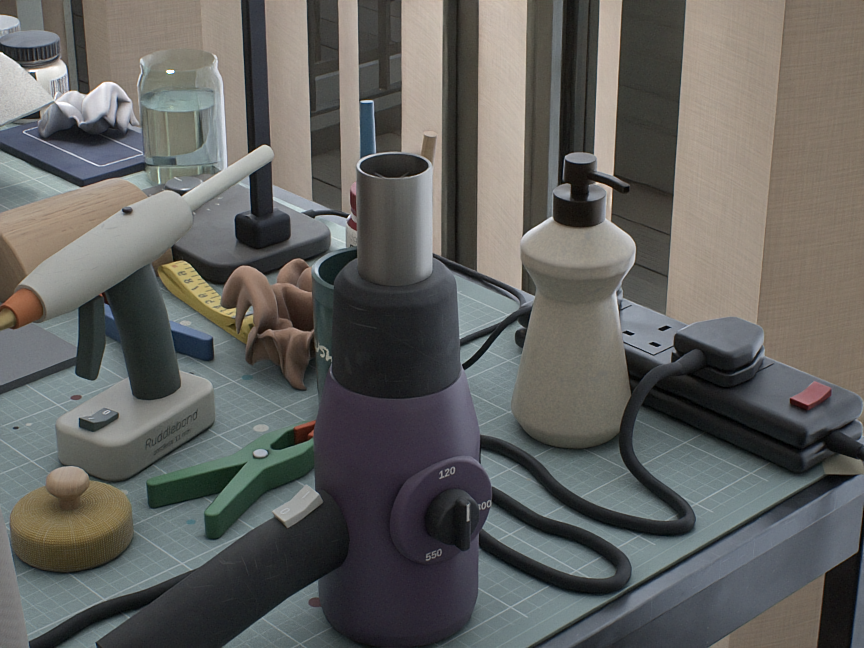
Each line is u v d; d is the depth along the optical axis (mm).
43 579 962
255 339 1166
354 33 1787
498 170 1722
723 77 1462
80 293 995
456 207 2010
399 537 859
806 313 1438
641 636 962
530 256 1045
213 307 1246
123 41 2010
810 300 1434
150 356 1069
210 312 1245
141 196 1315
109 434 1047
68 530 962
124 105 1548
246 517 1018
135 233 1027
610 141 1556
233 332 1224
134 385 1081
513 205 1689
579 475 1059
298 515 865
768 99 1413
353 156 1866
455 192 1999
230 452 1084
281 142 1950
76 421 1061
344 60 1859
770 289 1417
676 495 1023
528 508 1012
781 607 1562
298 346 1151
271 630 920
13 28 1650
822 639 1148
